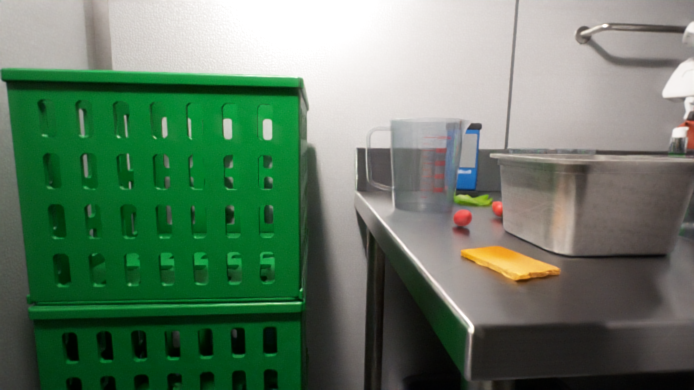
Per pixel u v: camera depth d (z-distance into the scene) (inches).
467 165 29.18
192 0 29.48
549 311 9.51
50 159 17.74
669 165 12.86
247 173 16.61
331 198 32.77
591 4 32.36
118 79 15.49
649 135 34.60
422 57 31.72
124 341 17.26
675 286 11.31
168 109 15.96
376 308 30.96
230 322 17.58
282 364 18.12
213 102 16.06
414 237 16.65
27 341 22.41
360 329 34.81
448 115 32.64
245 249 17.10
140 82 15.58
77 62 27.11
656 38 33.32
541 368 8.99
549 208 14.23
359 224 33.34
